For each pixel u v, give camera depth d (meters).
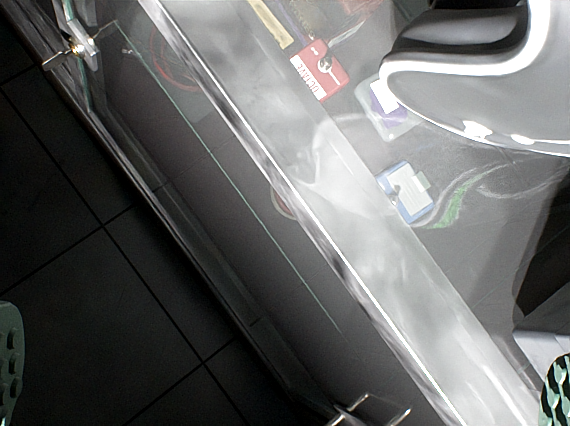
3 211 1.162
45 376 1.141
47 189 1.183
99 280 1.182
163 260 1.211
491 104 0.276
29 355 1.140
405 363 0.380
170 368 1.188
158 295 1.201
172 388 1.186
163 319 1.197
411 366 0.373
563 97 0.243
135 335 1.183
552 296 0.360
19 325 0.098
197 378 1.196
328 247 0.366
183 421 1.181
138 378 1.174
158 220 1.029
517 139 0.299
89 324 1.168
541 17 0.212
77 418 1.144
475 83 0.267
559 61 0.227
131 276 1.195
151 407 1.173
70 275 1.172
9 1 0.992
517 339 0.351
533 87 0.247
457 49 0.265
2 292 1.146
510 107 0.270
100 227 1.196
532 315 0.353
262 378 1.222
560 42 0.219
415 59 0.281
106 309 1.178
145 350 1.183
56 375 1.145
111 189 1.208
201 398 1.193
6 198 1.166
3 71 1.194
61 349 1.153
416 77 0.297
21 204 1.170
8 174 1.172
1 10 1.034
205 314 1.215
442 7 0.350
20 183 1.175
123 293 1.188
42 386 1.138
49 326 1.153
